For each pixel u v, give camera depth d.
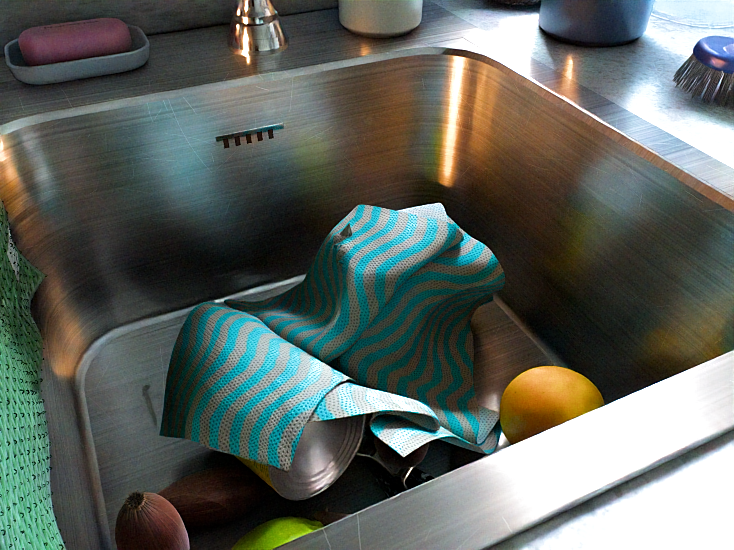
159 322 0.553
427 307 0.465
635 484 0.222
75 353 0.511
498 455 0.227
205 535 0.404
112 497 0.425
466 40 0.542
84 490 0.408
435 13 0.595
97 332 0.531
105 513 0.416
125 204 0.492
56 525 0.308
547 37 0.557
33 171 0.447
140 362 0.517
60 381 0.453
